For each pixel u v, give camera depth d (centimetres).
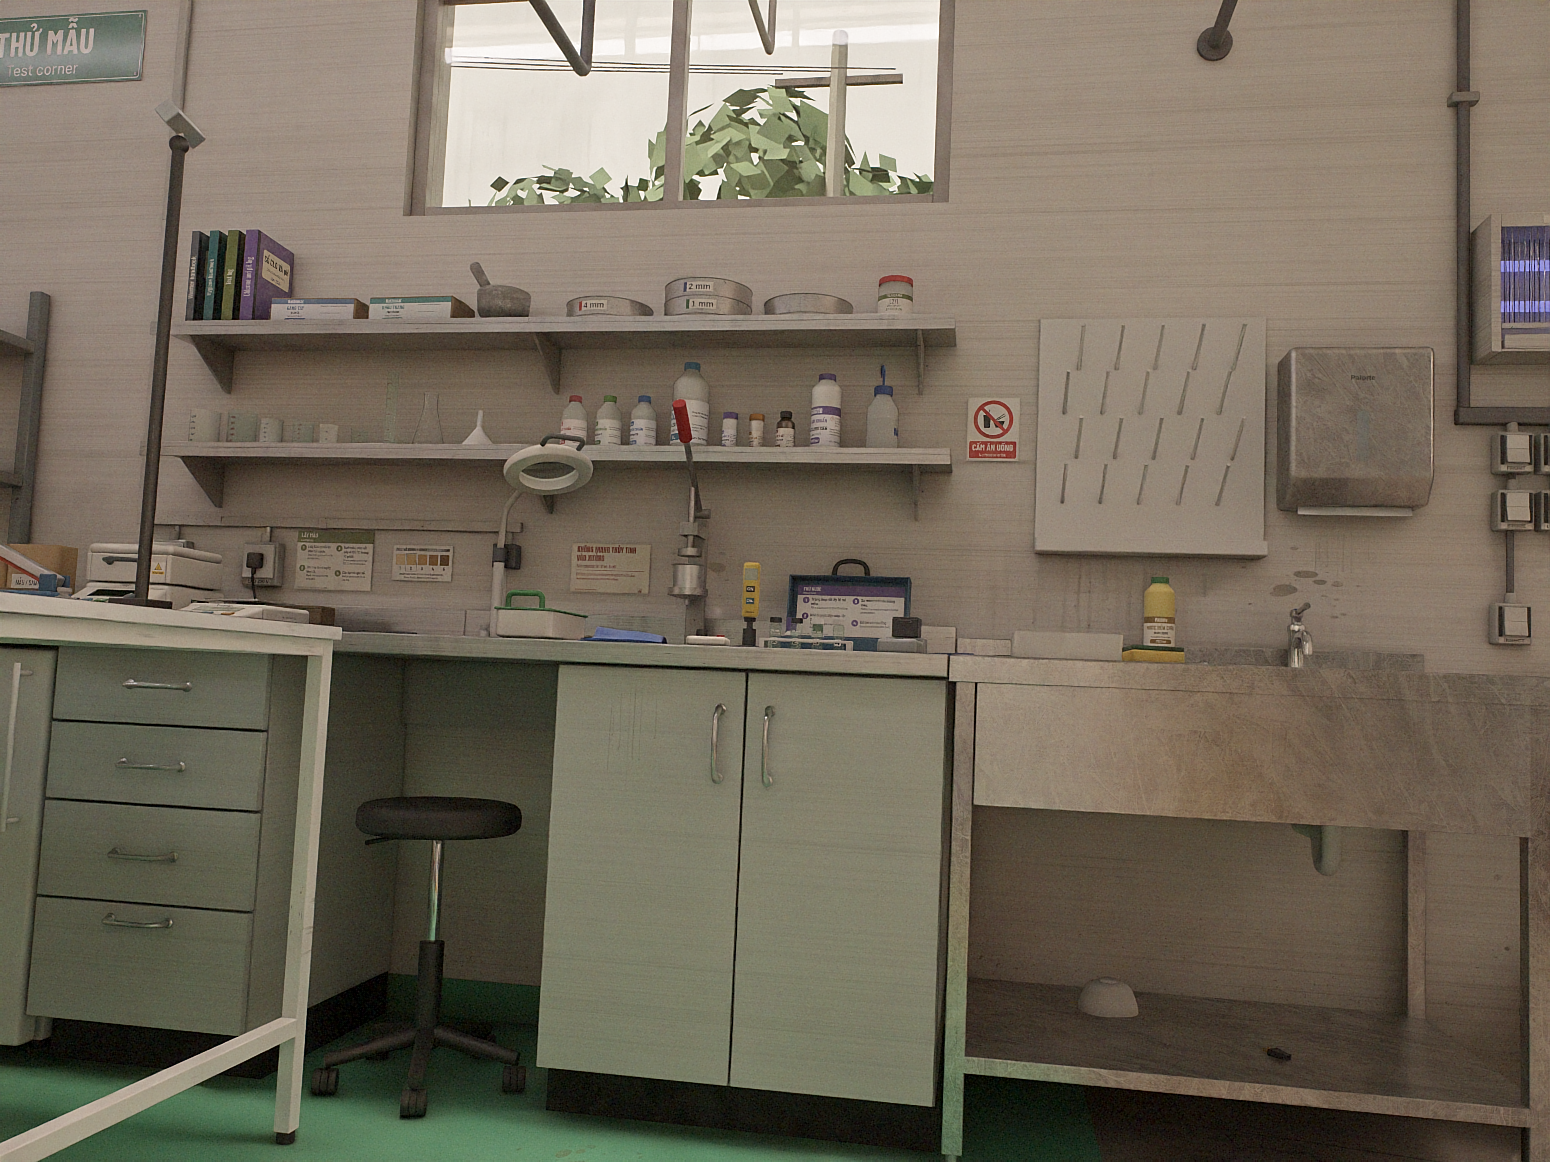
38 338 323.7
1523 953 199.9
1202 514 272.0
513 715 292.4
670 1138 220.8
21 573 288.7
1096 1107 247.6
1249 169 277.9
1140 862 269.3
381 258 313.2
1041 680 212.6
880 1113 221.8
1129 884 269.3
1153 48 284.0
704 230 299.0
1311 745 204.8
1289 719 205.7
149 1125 216.2
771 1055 218.1
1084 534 276.0
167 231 177.7
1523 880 200.7
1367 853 261.6
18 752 249.0
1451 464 265.3
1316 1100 201.5
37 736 248.6
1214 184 279.0
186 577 278.8
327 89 320.0
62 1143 158.5
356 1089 239.3
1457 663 261.7
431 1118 225.5
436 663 296.9
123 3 332.9
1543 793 199.6
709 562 291.7
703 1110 227.3
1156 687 209.2
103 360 324.6
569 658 227.6
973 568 280.9
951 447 284.2
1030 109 287.7
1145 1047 221.8
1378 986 259.0
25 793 247.9
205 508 315.7
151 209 326.0
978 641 277.7
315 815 215.3
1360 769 203.1
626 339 291.2
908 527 284.3
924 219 289.8
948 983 213.1
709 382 295.5
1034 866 273.1
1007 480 281.3
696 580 271.2
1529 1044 197.0
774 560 289.0
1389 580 265.5
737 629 286.9
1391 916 259.8
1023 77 288.6
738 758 223.6
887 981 215.7
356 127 317.6
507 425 303.4
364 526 305.5
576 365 301.7
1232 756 206.7
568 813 228.2
